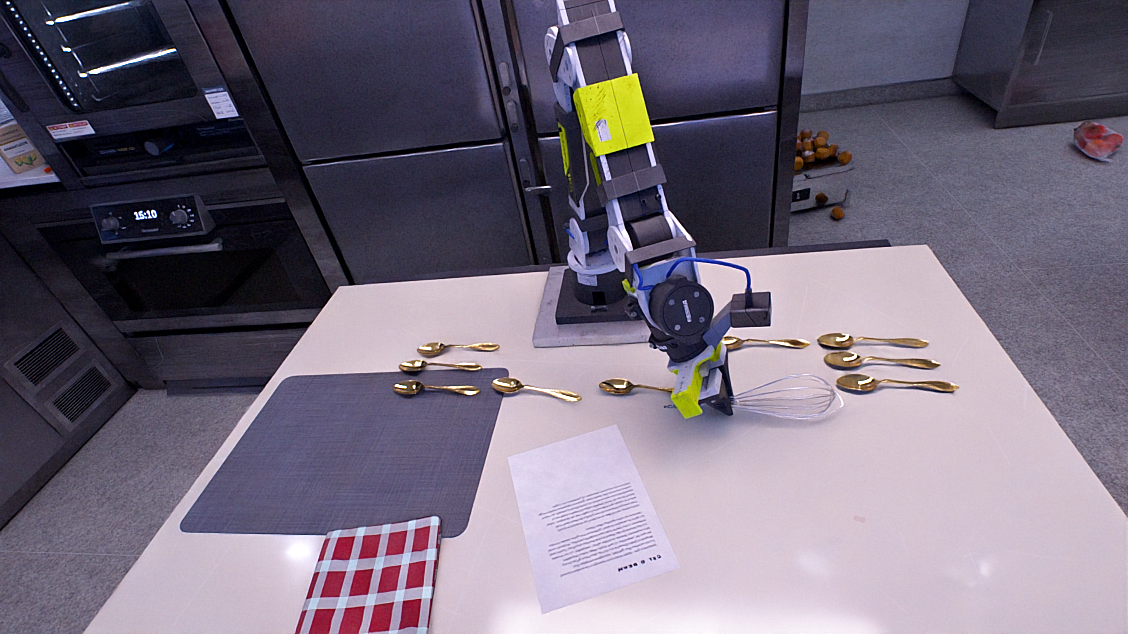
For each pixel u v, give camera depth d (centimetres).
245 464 80.2
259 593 64.1
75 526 182.4
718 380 68.2
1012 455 62.6
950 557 55.1
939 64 332.3
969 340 76.9
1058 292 194.4
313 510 71.8
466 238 167.7
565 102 70.0
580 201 79.0
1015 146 279.5
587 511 65.5
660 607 55.8
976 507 58.6
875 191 267.1
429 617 57.7
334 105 147.6
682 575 57.9
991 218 234.9
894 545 56.9
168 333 210.8
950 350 76.1
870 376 73.7
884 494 61.4
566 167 77.7
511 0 132.0
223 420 212.0
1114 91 277.5
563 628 55.7
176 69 194.5
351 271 180.4
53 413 200.9
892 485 62.0
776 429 70.4
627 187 63.3
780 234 154.8
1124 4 256.0
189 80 188.2
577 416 77.5
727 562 58.3
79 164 170.1
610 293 89.9
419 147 152.1
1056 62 272.9
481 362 89.9
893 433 67.3
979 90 306.3
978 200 247.0
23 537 182.2
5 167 188.4
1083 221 223.4
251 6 135.0
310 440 81.9
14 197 178.6
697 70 131.9
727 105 135.9
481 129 146.8
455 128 147.4
